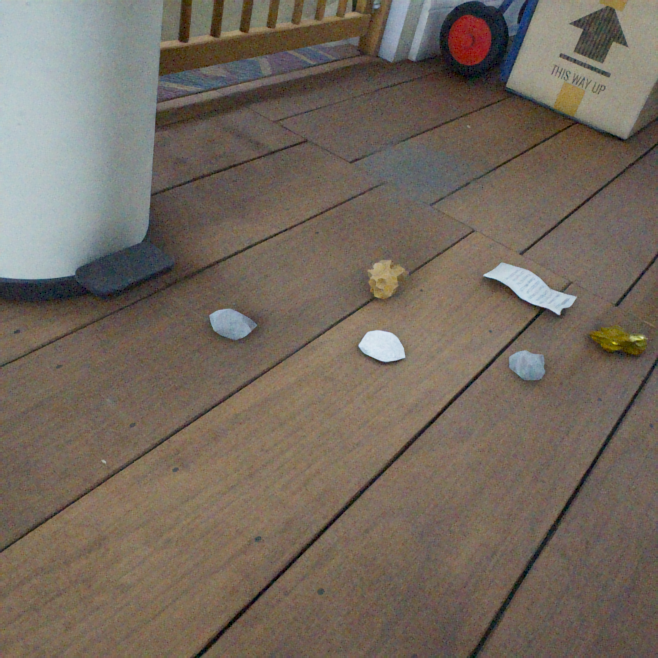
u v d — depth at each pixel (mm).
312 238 892
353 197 1003
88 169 631
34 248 655
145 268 698
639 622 555
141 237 758
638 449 713
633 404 769
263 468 594
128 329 691
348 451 628
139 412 613
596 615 551
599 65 1386
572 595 561
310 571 528
